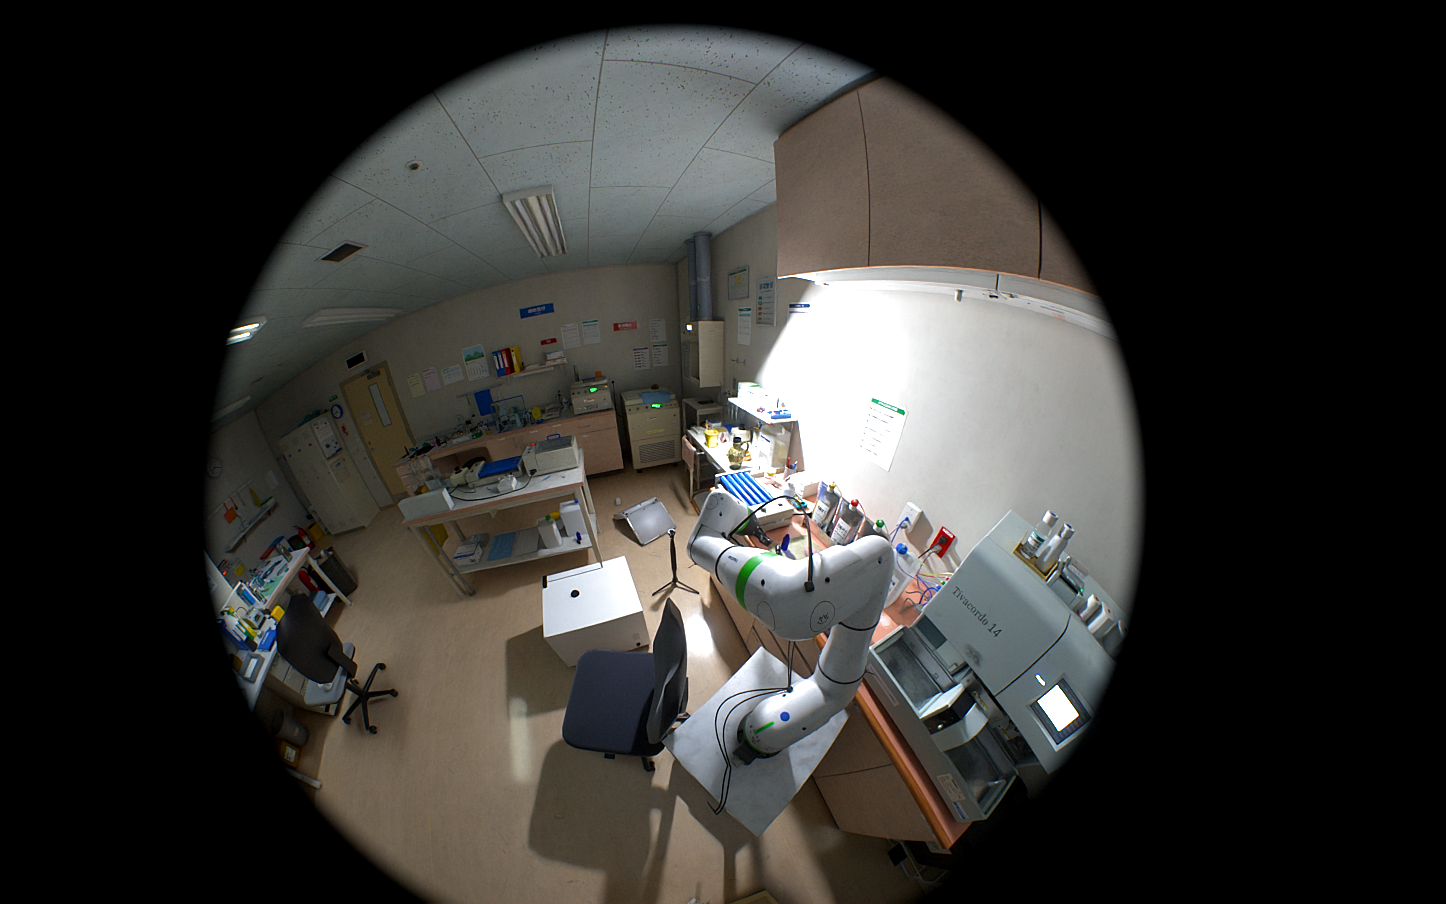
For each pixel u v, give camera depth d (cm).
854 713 64.0
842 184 41.6
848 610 35.8
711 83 26.8
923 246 33.3
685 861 62.2
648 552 230.6
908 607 81.7
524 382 302.6
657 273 274.8
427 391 261.7
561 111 33.4
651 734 62.7
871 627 43.3
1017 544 39.1
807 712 49.0
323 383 186.1
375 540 249.1
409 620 163.6
